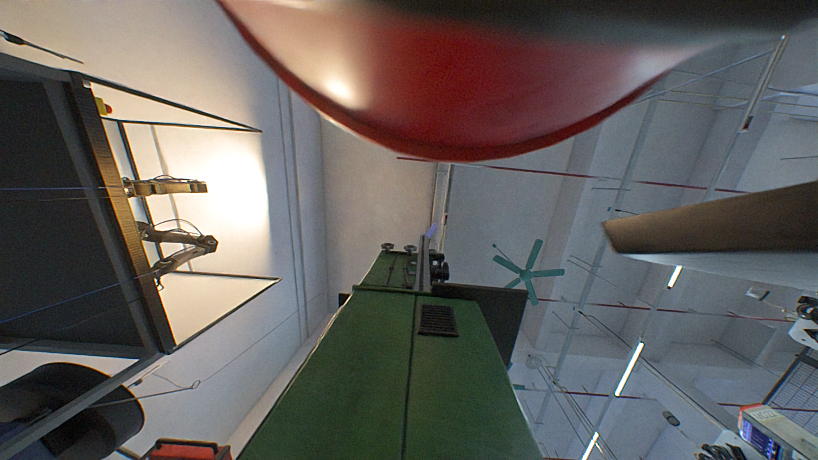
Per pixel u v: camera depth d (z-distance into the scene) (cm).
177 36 174.5
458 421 34.4
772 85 315.0
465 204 440.9
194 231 201.9
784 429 170.3
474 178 425.5
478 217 448.3
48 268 84.7
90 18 130.2
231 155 232.4
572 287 492.2
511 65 6.4
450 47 5.9
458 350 49.2
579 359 461.4
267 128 279.8
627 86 9.1
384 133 15.1
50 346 91.9
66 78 64.5
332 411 34.1
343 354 45.2
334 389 37.7
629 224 22.8
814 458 153.3
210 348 229.2
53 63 119.1
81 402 71.9
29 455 74.2
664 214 19.5
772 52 178.0
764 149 334.1
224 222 231.7
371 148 412.9
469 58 6.2
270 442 29.5
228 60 219.0
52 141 70.8
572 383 577.1
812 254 12.5
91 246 81.6
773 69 177.5
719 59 360.6
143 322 86.9
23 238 81.2
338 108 14.5
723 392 510.8
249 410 295.7
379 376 40.9
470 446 31.2
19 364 117.3
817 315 162.5
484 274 486.5
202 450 107.0
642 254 21.8
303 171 360.6
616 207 319.2
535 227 452.3
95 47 133.2
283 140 310.1
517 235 458.2
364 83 9.0
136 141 156.1
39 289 87.7
